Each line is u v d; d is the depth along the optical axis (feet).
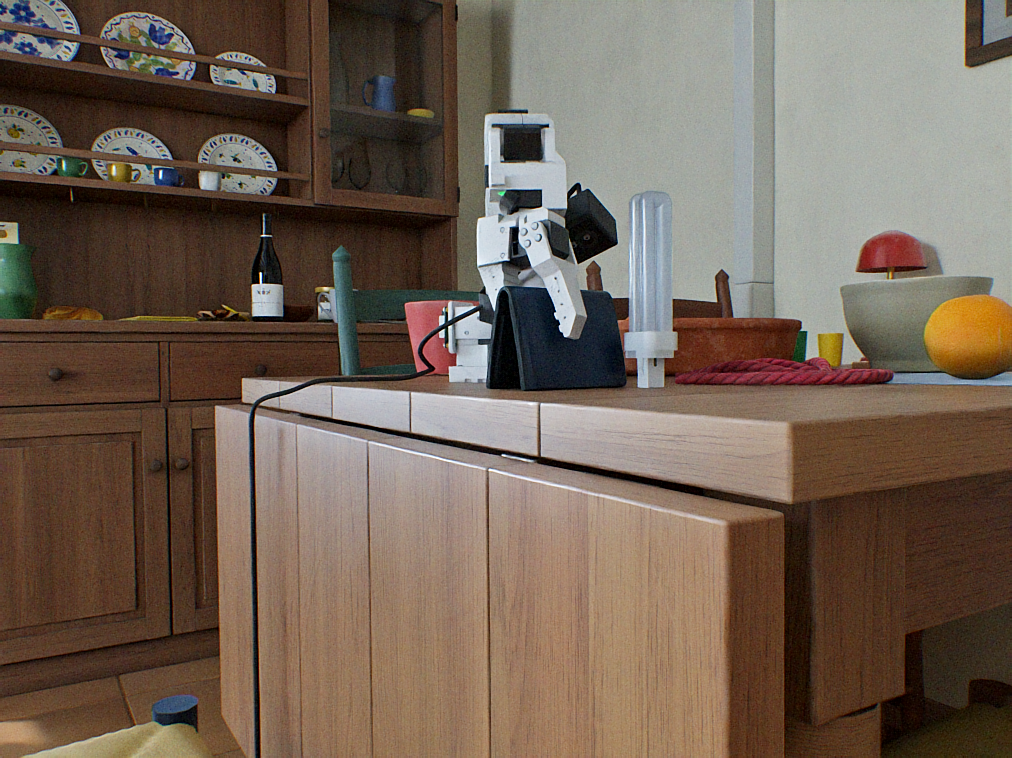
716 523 0.967
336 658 2.144
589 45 8.275
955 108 5.102
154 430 6.604
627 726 1.118
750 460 1.063
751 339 2.961
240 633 3.073
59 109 7.506
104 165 7.575
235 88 7.590
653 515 1.062
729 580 0.958
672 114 7.269
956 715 2.484
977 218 5.003
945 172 5.166
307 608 2.349
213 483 6.861
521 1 9.340
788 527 1.270
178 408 6.696
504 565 1.390
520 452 1.548
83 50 7.597
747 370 2.260
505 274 2.056
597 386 2.034
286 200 7.859
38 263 7.446
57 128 7.501
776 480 1.027
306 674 2.373
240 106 7.946
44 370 6.249
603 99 8.103
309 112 7.952
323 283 8.837
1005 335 2.204
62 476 6.279
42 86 7.305
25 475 6.151
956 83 5.093
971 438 1.215
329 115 7.974
